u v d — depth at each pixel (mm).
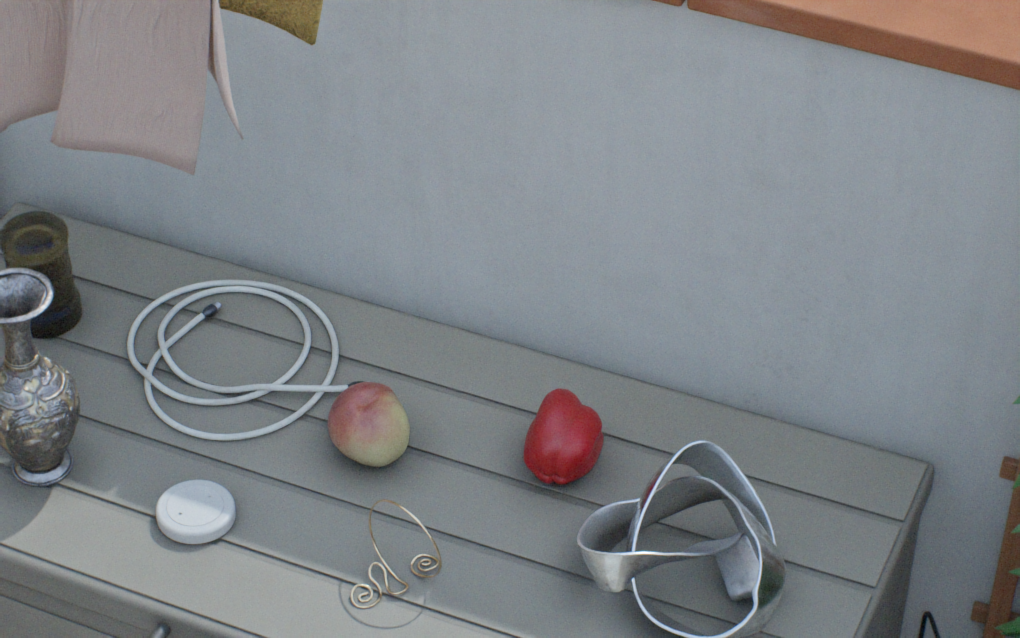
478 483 2303
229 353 2450
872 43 2062
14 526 2260
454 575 2211
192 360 2442
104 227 2617
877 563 2217
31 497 2290
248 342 2463
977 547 2425
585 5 2195
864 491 2291
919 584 2495
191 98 1606
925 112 2109
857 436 2397
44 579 2229
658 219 2325
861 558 2223
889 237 2217
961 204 2157
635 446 2346
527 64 2269
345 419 2280
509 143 2343
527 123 2317
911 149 2142
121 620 2216
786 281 2306
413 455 2333
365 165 2445
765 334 2362
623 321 2432
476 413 2379
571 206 2362
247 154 2507
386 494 2292
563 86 2268
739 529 2215
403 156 2414
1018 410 2284
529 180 2363
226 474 2314
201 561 2225
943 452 2361
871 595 2187
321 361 2440
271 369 2431
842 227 2234
